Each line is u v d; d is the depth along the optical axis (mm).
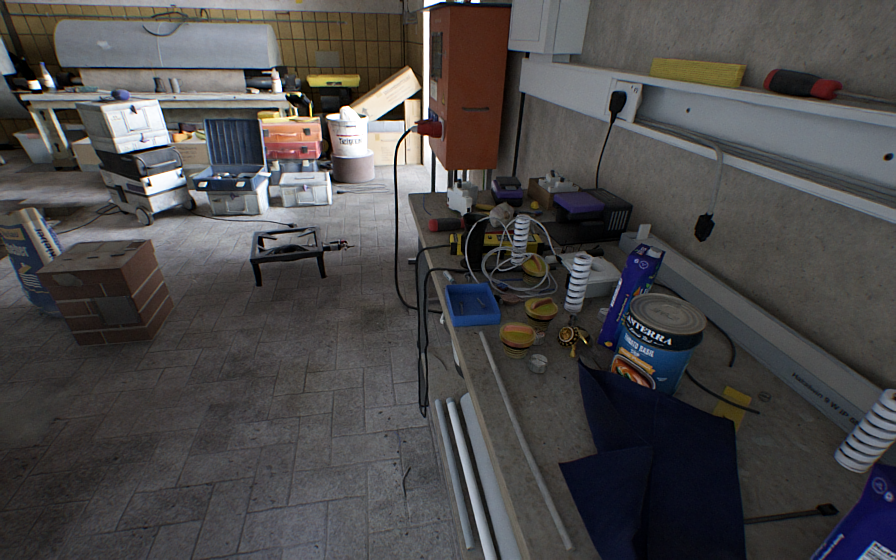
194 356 1888
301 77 5295
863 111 504
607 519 402
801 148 632
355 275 2546
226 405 1645
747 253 740
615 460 454
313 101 5462
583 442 490
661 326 500
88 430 1531
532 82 1450
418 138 4602
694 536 394
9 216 1847
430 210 1127
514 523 417
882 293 548
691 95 834
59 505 1289
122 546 1191
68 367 1812
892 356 542
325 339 2010
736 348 645
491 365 594
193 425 1559
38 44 4695
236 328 2071
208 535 1221
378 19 5110
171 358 1874
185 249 2804
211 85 4350
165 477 1376
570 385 570
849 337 590
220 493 1332
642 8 963
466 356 617
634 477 435
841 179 562
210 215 3325
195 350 1923
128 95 2890
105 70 4140
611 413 519
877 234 549
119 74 4170
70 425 1549
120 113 2794
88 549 1182
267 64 4285
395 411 1635
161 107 4096
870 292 561
